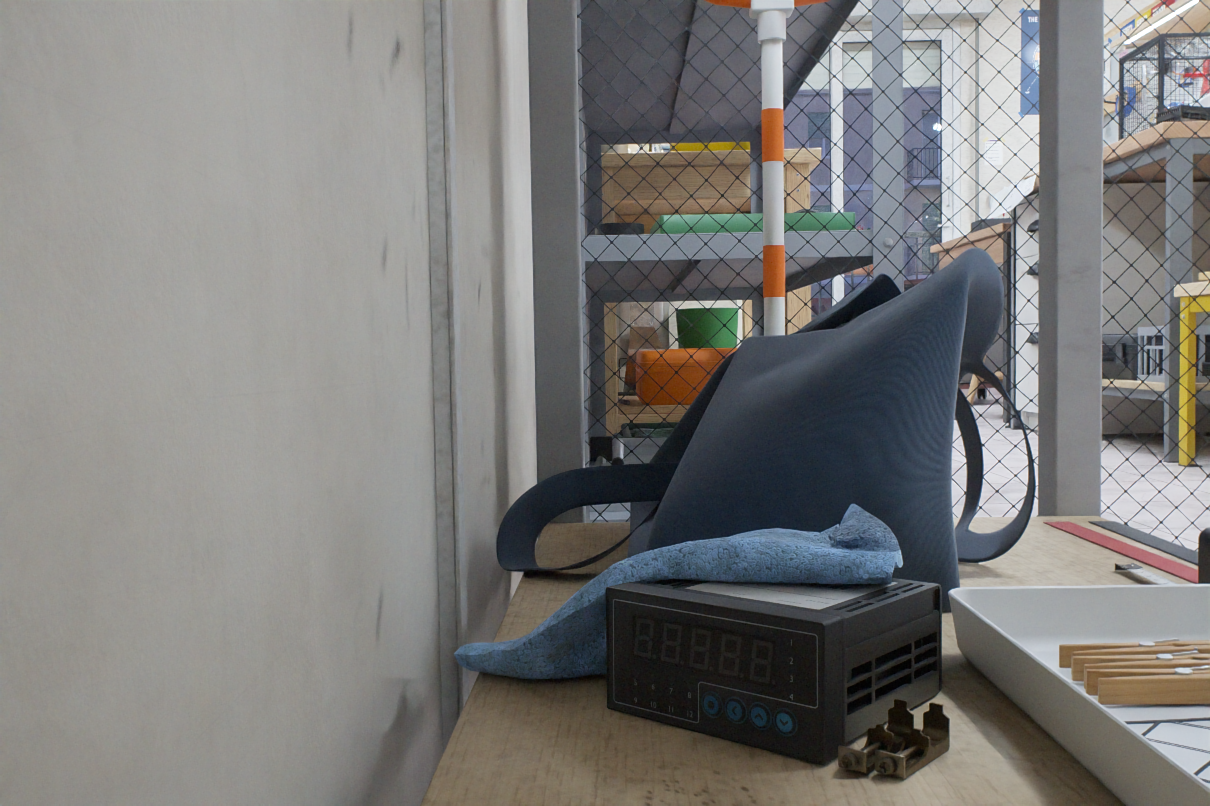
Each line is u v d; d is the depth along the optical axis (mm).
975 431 767
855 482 559
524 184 1113
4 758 172
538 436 884
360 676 401
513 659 452
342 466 380
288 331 322
